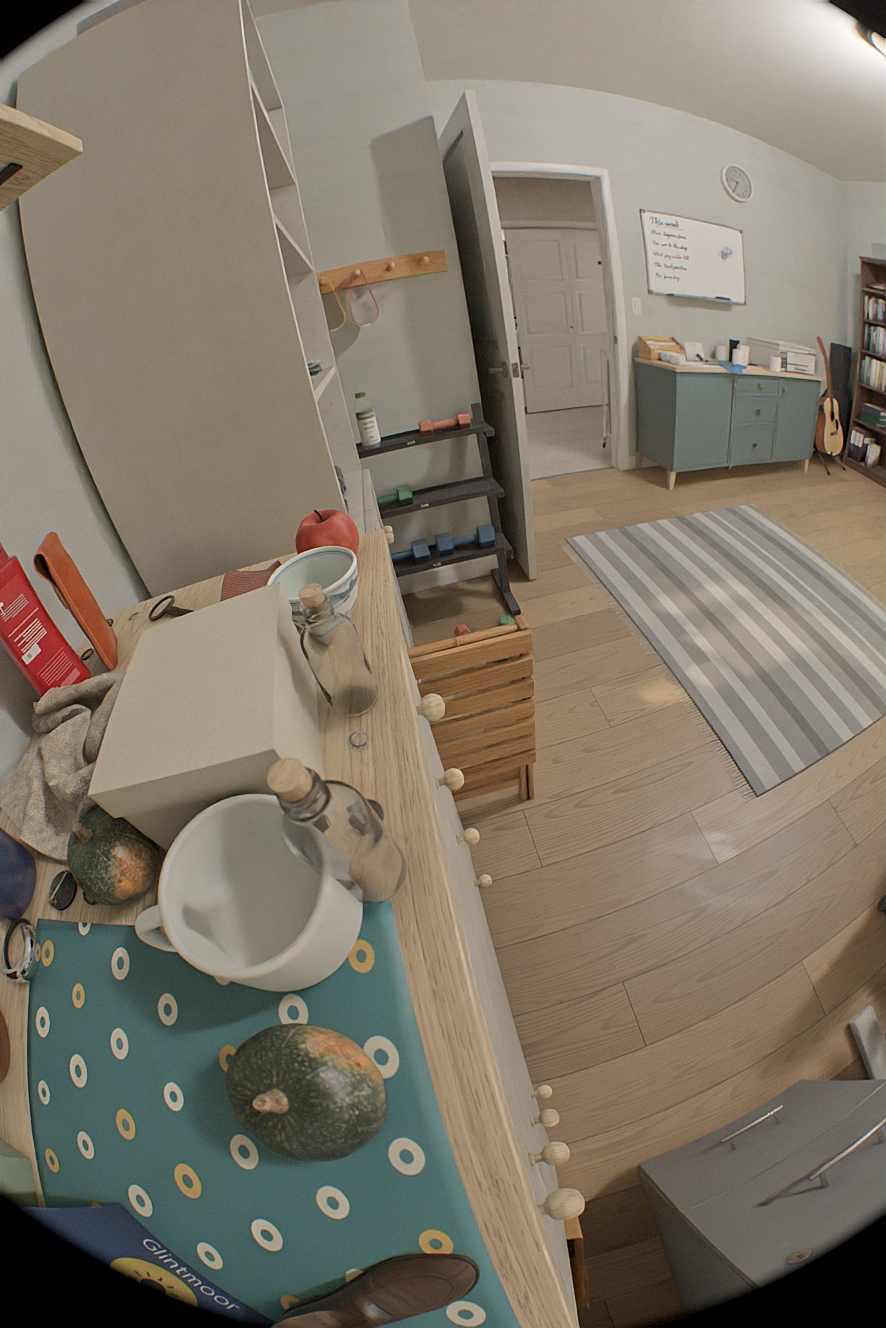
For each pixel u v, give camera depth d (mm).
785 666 1335
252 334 485
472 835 645
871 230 1379
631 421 2645
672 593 1751
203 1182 64
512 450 1664
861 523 2000
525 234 3097
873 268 1573
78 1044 114
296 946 138
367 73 641
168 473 572
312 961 146
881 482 2382
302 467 626
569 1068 603
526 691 861
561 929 877
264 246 409
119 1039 127
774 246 1826
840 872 758
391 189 1001
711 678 1373
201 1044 137
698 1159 282
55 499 454
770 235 1770
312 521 466
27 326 335
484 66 950
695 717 1275
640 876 939
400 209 1058
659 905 868
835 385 2479
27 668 311
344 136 822
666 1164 311
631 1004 694
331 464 634
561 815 1121
